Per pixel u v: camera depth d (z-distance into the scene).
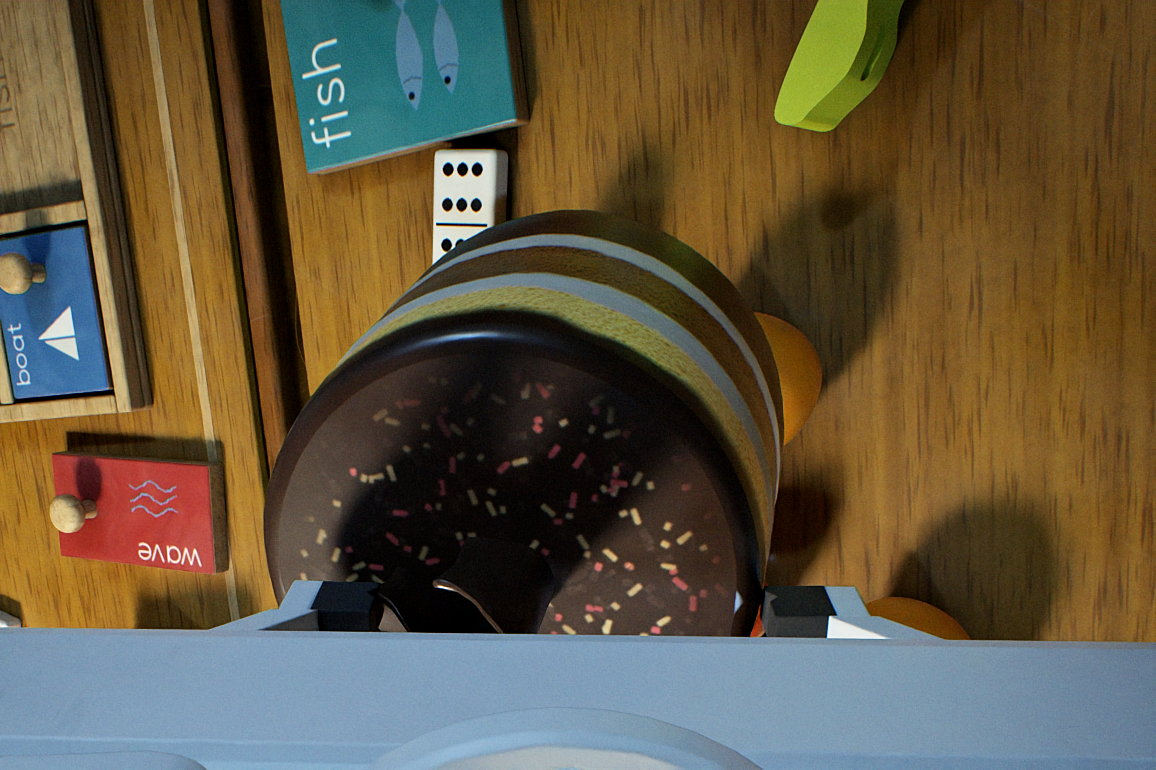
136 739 0.170
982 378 0.479
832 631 0.227
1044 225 0.457
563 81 0.520
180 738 0.170
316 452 0.242
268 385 0.620
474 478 0.238
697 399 0.230
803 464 0.516
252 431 0.631
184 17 0.590
